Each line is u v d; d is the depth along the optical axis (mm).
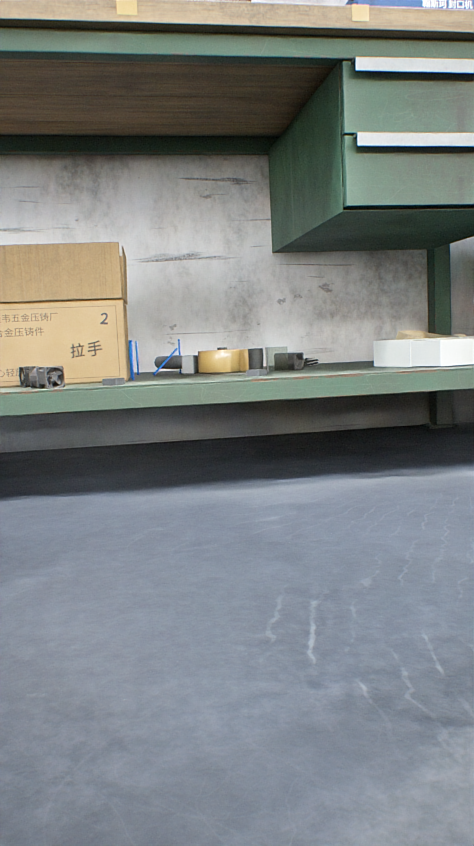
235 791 446
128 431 2072
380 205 1387
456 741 490
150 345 2059
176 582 844
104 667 628
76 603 789
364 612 727
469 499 1199
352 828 408
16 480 1565
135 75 1494
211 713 541
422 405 2218
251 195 2067
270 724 522
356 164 1369
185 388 1355
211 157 2038
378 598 764
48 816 430
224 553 952
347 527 1056
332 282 2132
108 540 1043
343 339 2155
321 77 1552
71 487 1458
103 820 424
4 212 1958
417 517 1096
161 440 2091
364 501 1218
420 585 798
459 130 1397
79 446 2052
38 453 1966
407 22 1330
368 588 796
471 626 680
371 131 1368
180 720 533
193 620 726
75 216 1990
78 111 1703
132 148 1920
